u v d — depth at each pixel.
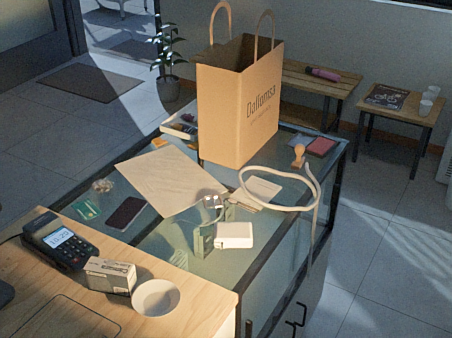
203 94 1.429
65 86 4.080
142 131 3.510
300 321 1.888
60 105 3.821
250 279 1.171
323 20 3.224
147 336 1.026
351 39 3.194
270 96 1.562
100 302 1.097
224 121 1.441
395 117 2.869
